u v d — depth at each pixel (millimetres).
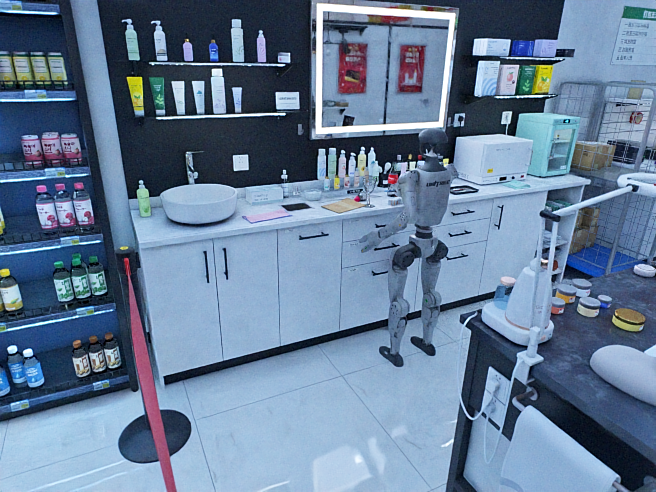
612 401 1128
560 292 1586
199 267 2214
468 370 1555
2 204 2162
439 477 1921
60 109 2130
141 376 1172
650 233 3445
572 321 1475
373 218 2571
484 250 3073
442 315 3144
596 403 1121
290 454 2018
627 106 3936
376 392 2404
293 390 2407
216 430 2140
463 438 1650
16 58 1703
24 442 2054
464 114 3201
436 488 1871
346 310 2724
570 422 1216
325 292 2607
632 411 1097
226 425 2170
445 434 2143
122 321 2204
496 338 1376
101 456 1990
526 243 3241
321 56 2581
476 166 3067
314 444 2073
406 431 2156
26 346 2439
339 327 2752
